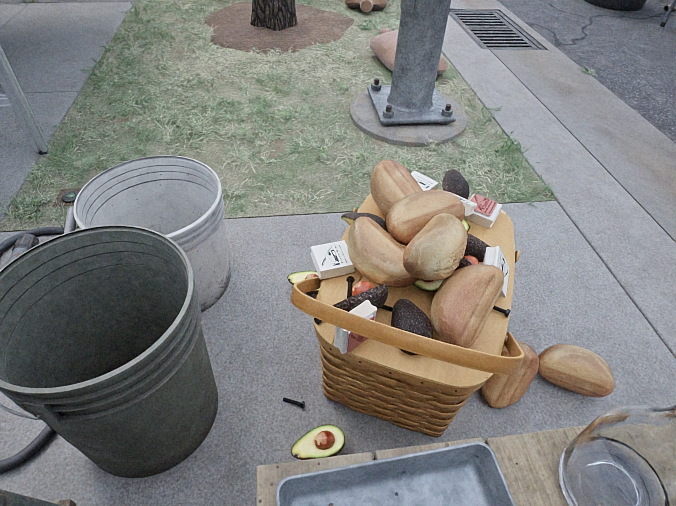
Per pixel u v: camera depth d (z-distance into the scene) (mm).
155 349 561
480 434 868
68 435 640
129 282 802
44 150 1478
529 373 857
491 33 2591
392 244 742
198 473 796
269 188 1424
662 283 1183
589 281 1172
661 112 1932
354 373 754
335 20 2565
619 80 2158
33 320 706
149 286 810
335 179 1473
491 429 876
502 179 1514
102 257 749
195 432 788
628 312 1102
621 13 2961
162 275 778
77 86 1842
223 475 796
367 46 2323
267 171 1489
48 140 1548
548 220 1345
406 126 1679
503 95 1954
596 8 3015
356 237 744
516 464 386
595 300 1126
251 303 1074
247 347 987
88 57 2054
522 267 1198
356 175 1460
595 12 2947
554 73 2187
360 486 363
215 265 1000
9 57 2025
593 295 1137
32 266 679
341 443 808
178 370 646
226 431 852
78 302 776
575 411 910
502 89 2000
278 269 1157
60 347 774
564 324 1068
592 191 1471
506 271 780
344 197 1403
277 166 1512
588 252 1251
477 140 1657
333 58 2191
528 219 1344
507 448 396
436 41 1526
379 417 874
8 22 2342
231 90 1901
